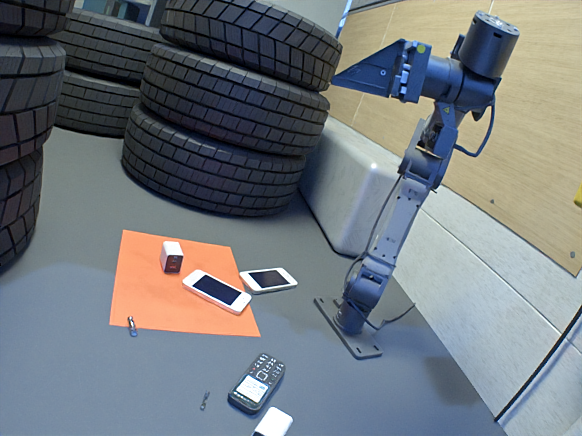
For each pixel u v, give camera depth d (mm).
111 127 1291
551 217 605
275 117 947
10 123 398
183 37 889
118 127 1314
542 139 657
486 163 811
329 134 1355
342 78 434
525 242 658
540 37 685
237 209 1032
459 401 614
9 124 397
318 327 709
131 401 406
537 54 692
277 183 1073
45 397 353
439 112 442
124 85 1257
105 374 427
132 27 1154
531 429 508
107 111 1246
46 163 916
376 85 436
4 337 397
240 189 1003
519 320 621
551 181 620
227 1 828
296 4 2073
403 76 400
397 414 543
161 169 973
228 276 764
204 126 918
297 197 1460
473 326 731
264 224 1093
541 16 684
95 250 666
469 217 834
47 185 812
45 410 339
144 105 1077
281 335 647
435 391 626
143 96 995
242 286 748
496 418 571
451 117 437
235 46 871
